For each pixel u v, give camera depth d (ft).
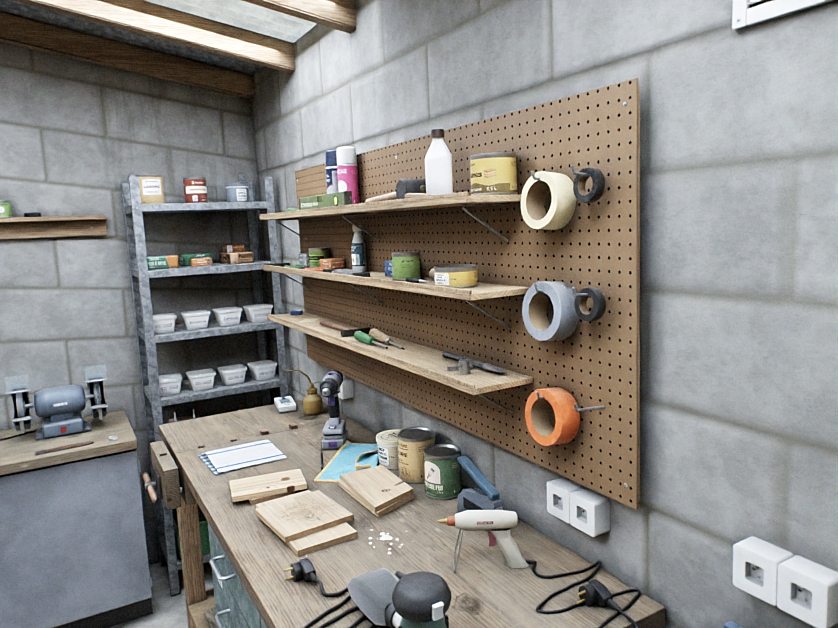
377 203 5.394
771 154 3.146
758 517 3.400
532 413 4.444
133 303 9.911
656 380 3.893
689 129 3.516
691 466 3.735
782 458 3.262
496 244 4.906
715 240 3.450
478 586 4.275
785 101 3.054
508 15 4.726
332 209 6.259
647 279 3.873
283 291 10.082
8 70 8.852
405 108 6.181
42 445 8.412
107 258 9.675
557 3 4.282
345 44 7.195
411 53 5.997
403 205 5.005
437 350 5.788
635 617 3.877
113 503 8.473
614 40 3.900
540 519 5.020
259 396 11.042
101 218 9.363
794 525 3.234
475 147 5.011
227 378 9.751
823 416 3.054
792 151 3.057
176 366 10.311
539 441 4.361
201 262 9.607
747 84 3.206
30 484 7.975
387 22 6.314
